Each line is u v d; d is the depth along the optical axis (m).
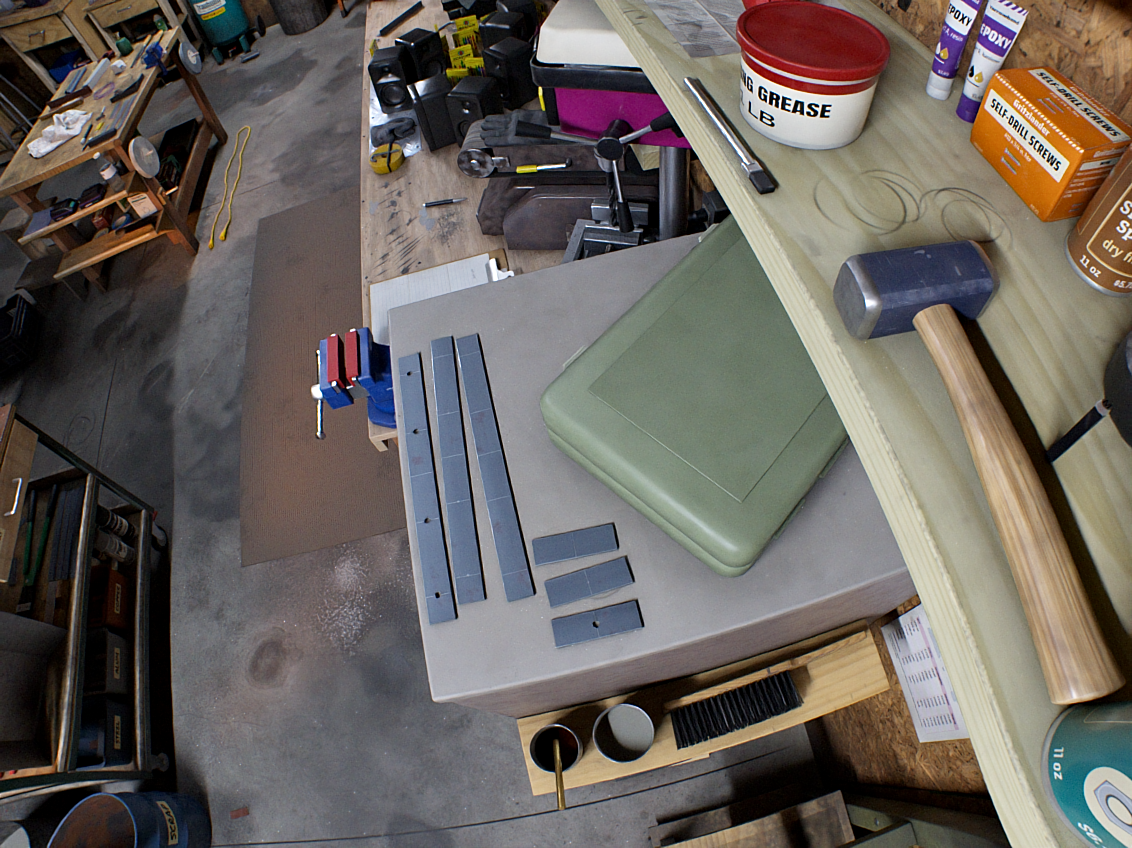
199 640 1.842
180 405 2.362
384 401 1.155
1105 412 0.240
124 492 1.813
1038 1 0.369
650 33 0.544
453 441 0.642
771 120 0.427
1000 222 0.382
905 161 0.421
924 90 0.470
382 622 1.836
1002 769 0.229
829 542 0.548
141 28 3.833
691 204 1.391
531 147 1.175
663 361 0.573
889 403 0.322
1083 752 0.195
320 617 1.859
